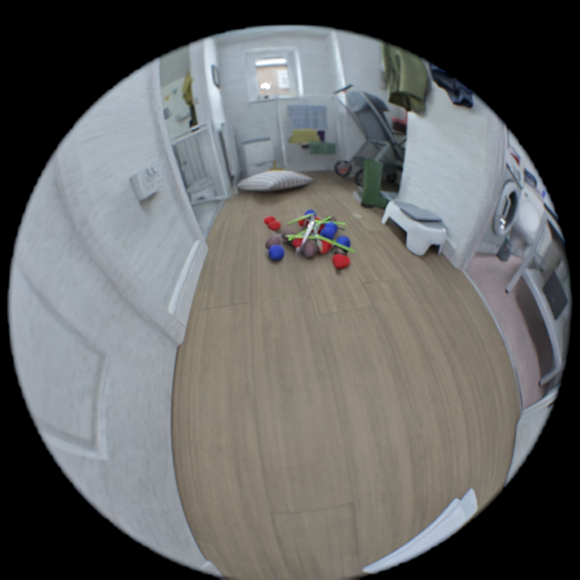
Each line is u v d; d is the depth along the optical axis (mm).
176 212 514
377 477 230
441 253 670
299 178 1153
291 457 293
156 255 411
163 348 403
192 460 276
